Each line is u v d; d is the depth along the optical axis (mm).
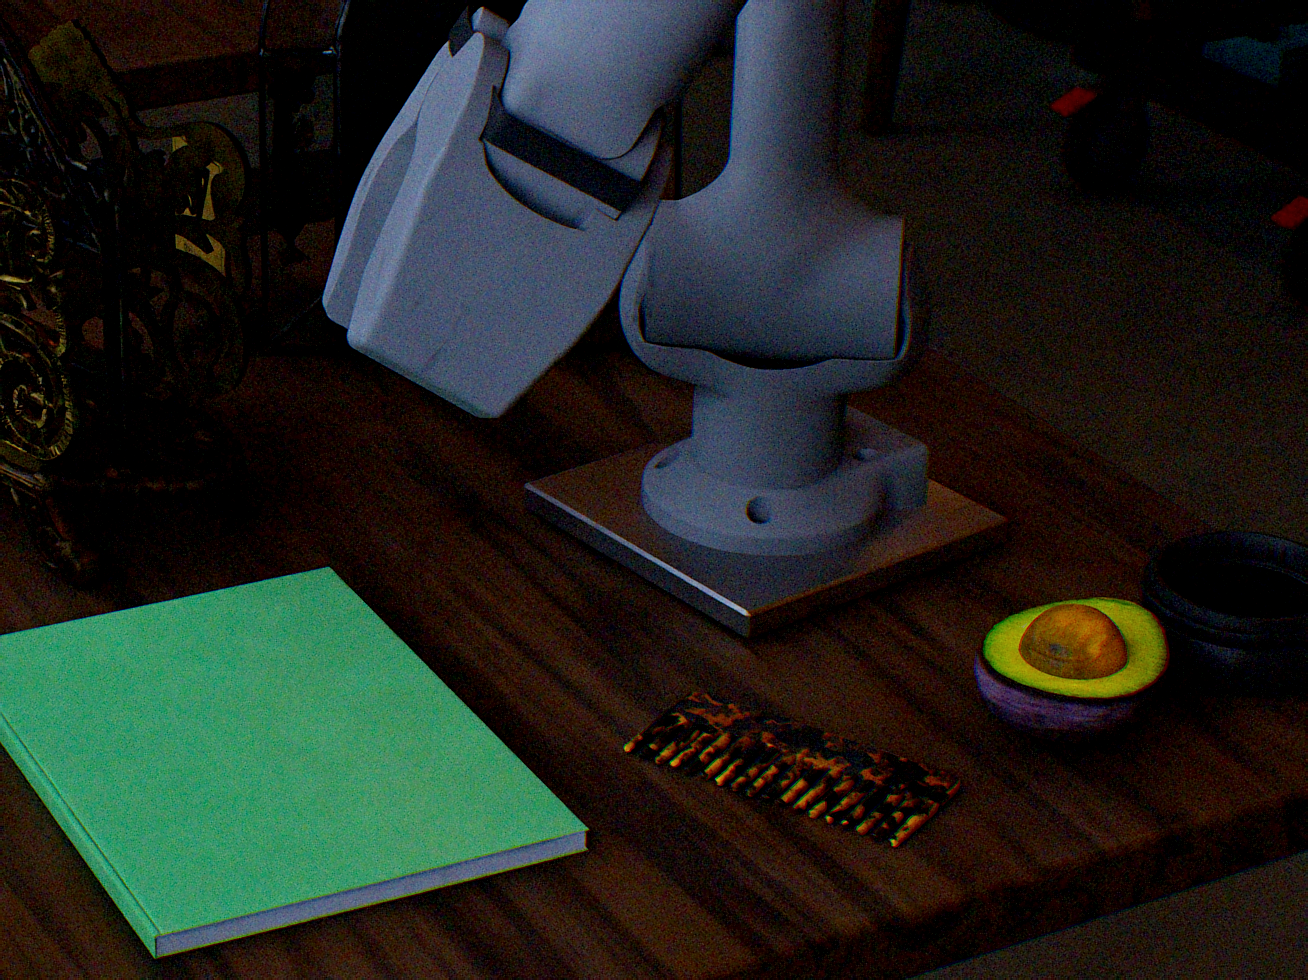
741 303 1327
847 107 4082
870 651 1296
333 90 1560
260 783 1204
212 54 2026
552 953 1111
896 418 1497
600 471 1428
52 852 1184
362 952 1117
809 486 1357
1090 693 1190
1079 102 3705
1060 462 1447
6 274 1347
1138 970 2327
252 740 1234
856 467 1367
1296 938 2351
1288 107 3516
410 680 1271
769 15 1316
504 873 1159
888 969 1129
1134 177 3823
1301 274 3392
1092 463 1445
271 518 1429
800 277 1319
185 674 1283
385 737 1232
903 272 1322
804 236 1320
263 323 1587
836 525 1348
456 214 1118
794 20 1312
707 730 1237
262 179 1572
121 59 2019
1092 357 3345
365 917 1137
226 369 1411
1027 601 1328
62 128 1375
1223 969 2321
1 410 1383
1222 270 3548
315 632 1310
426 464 1473
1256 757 1204
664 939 1115
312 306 1584
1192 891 2419
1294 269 3392
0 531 1427
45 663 1295
